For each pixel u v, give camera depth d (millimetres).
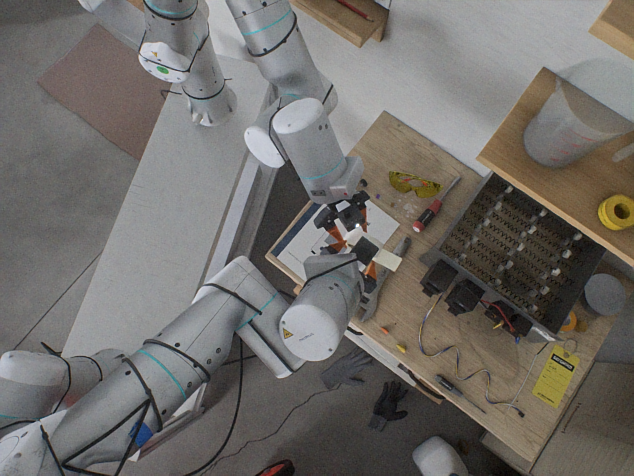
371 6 901
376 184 1178
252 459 1799
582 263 1034
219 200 1325
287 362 714
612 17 414
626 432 1130
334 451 1807
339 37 1093
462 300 995
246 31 773
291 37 786
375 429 1822
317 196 860
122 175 2096
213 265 1739
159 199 1326
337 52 1153
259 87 1418
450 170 1188
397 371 1686
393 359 1679
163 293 1257
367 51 1066
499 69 841
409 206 1163
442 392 1051
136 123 2155
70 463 516
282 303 741
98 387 572
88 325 1235
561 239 1143
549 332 954
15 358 811
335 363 1877
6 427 714
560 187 712
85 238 2020
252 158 1958
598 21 416
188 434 1820
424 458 1653
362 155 1198
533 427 1033
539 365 1067
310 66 839
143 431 563
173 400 596
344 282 747
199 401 1722
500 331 1086
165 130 1381
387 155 1198
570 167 720
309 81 851
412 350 1074
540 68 777
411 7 857
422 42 917
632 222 680
